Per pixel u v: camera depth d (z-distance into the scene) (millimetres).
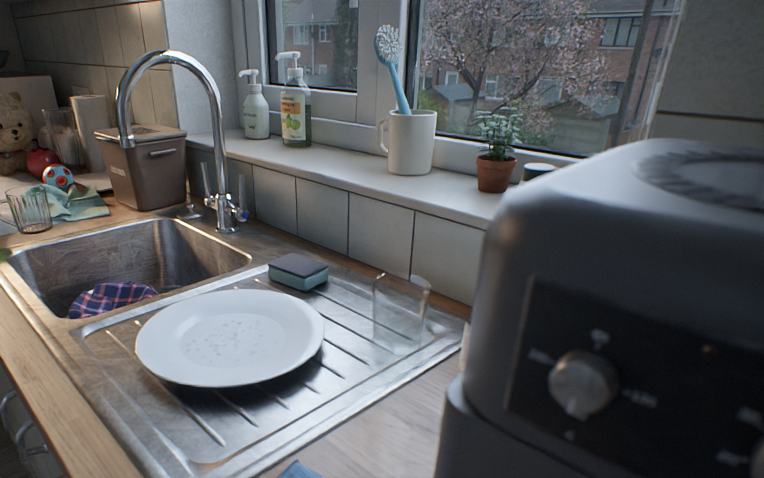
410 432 553
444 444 360
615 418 256
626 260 234
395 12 943
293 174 1016
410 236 848
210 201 1124
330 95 1145
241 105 1401
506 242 279
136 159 1183
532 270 265
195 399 613
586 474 284
